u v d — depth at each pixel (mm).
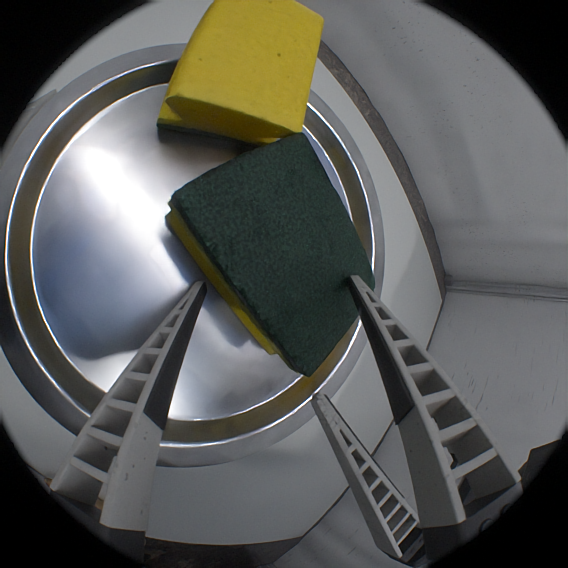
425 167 440
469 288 583
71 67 80
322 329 105
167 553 158
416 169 461
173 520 181
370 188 174
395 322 77
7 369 87
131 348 95
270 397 145
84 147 69
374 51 267
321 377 157
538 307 376
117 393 52
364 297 93
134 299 96
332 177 167
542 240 304
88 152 72
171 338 73
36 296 63
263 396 142
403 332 73
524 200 293
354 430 395
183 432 103
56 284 70
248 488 256
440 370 56
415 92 299
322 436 338
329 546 308
